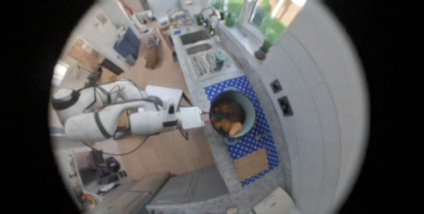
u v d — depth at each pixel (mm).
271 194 476
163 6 1154
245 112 541
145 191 666
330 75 113
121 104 207
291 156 439
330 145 150
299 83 276
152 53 1389
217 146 577
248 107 482
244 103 503
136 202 433
